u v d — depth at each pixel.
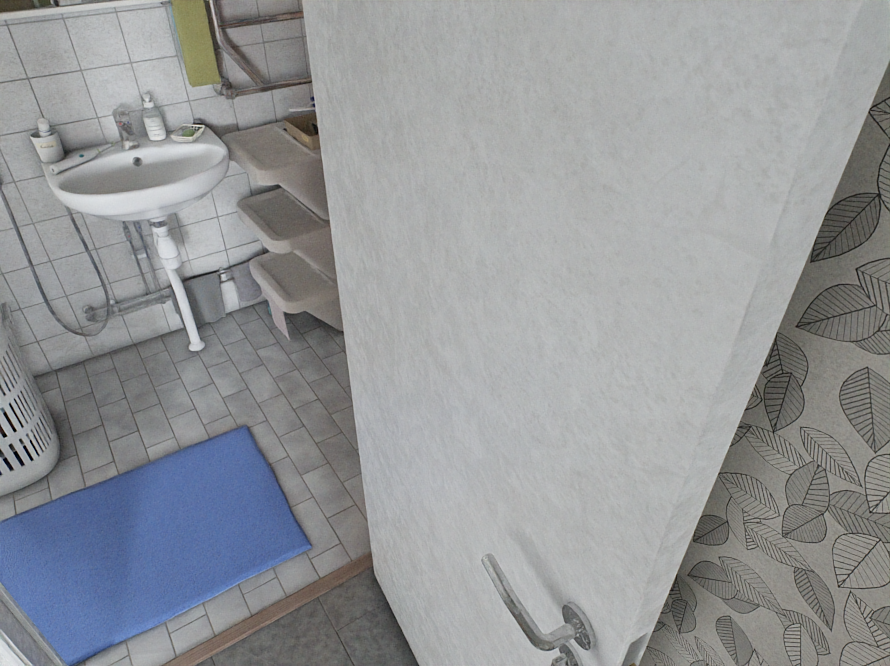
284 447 2.206
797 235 0.345
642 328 0.451
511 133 0.525
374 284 0.988
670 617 0.785
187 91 2.257
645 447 0.489
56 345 2.480
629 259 0.441
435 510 1.060
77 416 2.327
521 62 0.484
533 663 0.857
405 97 0.686
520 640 0.876
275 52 2.352
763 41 0.308
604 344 0.497
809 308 0.488
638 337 0.458
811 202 0.333
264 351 2.614
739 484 0.612
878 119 0.404
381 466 1.322
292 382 2.466
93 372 2.518
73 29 1.983
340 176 0.978
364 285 1.038
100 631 1.687
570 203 0.482
